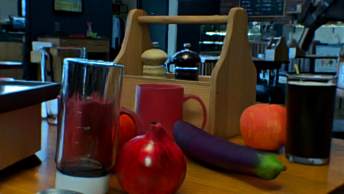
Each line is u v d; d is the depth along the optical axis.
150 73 0.993
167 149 0.528
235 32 0.893
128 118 0.717
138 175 0.512
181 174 0.530
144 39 1.061
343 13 0.869
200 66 11.371
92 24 8.475
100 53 8.259
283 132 0.784
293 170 0.695
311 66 7.189
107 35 8.783
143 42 1.059
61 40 7.342
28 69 7.564
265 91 2.006
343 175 0.681
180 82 0.903
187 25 12.688
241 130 0.810
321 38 12.244
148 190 0.516
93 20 8.485
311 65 7.188
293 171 0.689
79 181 0.534
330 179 0.658
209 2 13.408
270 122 0.777
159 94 0.797
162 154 0.520
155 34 12.695
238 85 0.920
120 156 0.532
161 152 0.521
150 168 0.511
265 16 13.052
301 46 0.909
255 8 13.203
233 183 0.620
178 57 0.944
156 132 0.531
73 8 8.102
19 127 0.631
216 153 0.662
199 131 0.720
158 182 0.513
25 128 0.647
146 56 0.990
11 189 0.574
